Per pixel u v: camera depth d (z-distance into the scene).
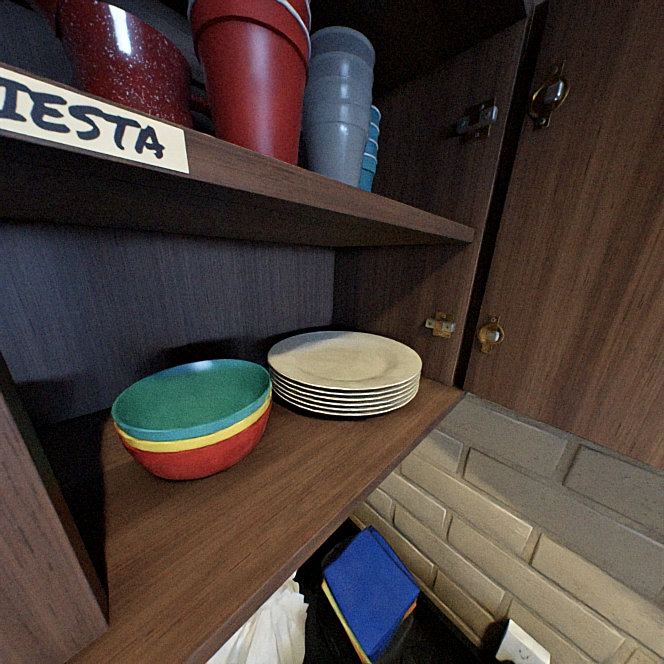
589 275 0.288
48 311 0.295
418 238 0.339
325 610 0.660
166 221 0.247
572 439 0.408
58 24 0.205
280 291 0.515
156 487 0.237
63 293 0.300
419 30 0.312
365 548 0.664
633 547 0.378
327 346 0.509
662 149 0.236
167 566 0.177
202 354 0.434
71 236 0.293
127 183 0.121
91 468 0.256
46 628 0.124
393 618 0.540
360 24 0.307
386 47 0.338
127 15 0.204
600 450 0.386
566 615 0.463
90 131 0.087
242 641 0.539
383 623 0.533
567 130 0.282
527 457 0.459
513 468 0.482
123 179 0.114
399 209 0.226
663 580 0.362
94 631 0.141
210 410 0.312
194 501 0.225
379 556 0.645
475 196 0.364
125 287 0.339
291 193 0.147
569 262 0.300
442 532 0.636
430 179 0.405
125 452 0.278
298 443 0.300
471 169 0.361
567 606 0.459
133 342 0.361
